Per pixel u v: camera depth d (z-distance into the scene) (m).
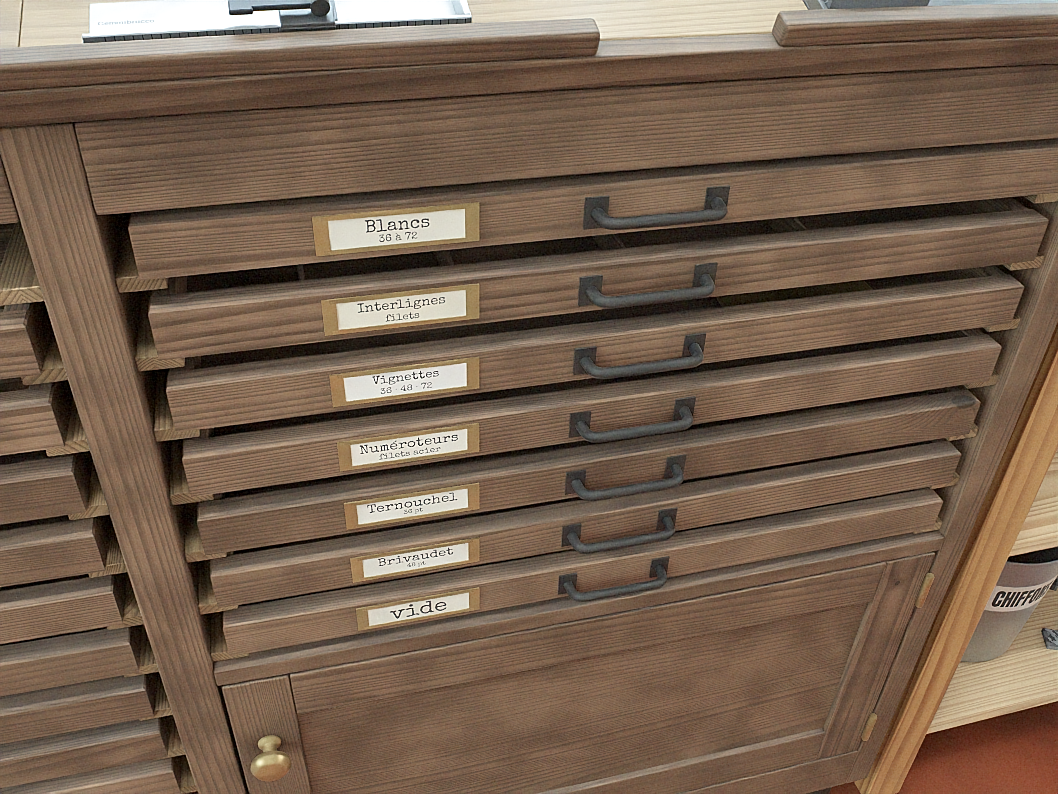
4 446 0.623
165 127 0.529
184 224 0.568
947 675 1.145
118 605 0.732
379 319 0.639
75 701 0.776
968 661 1.298
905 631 1.030
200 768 0.858
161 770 0.856
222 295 0.612
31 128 0.511
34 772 0.811
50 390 0.624
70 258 0.558
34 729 0.781
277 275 0.693
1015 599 1.209
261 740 0.853
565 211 0.629
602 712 0.979
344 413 0.757
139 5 0.526
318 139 0.555
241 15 0.531
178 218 0.568
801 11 0.571
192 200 0.557
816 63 0.591
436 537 0.774
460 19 0.530
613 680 0.951
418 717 0.906
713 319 0.718
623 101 0.590
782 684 1.036
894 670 1.066
